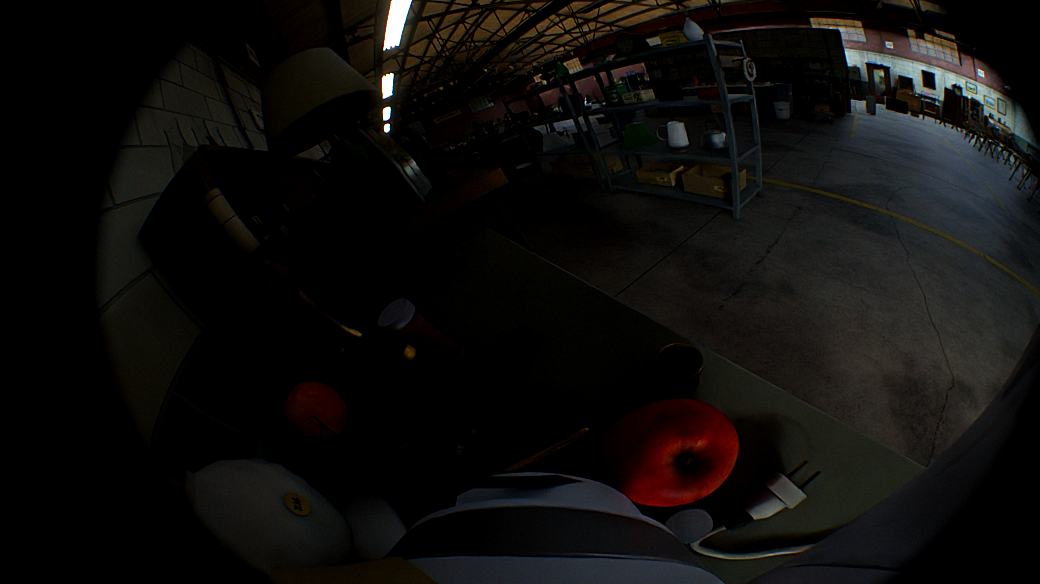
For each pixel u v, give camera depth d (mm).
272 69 177
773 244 1248
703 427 97
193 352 144
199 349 163
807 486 80
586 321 251
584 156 2305
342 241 601
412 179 452
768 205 1523
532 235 2126
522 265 361
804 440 106
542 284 315
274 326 334
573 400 190
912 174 1188
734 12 5549
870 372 572
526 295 308
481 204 542
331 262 449
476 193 505
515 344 225
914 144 1566
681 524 78
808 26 3918
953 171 902
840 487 66
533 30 9549
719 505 95
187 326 151
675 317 1121
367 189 497
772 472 99
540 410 190
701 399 159
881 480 50
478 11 6089
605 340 227
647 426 104
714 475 81
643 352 206
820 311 861
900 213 994
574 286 295
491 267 383
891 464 54
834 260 1009
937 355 411
